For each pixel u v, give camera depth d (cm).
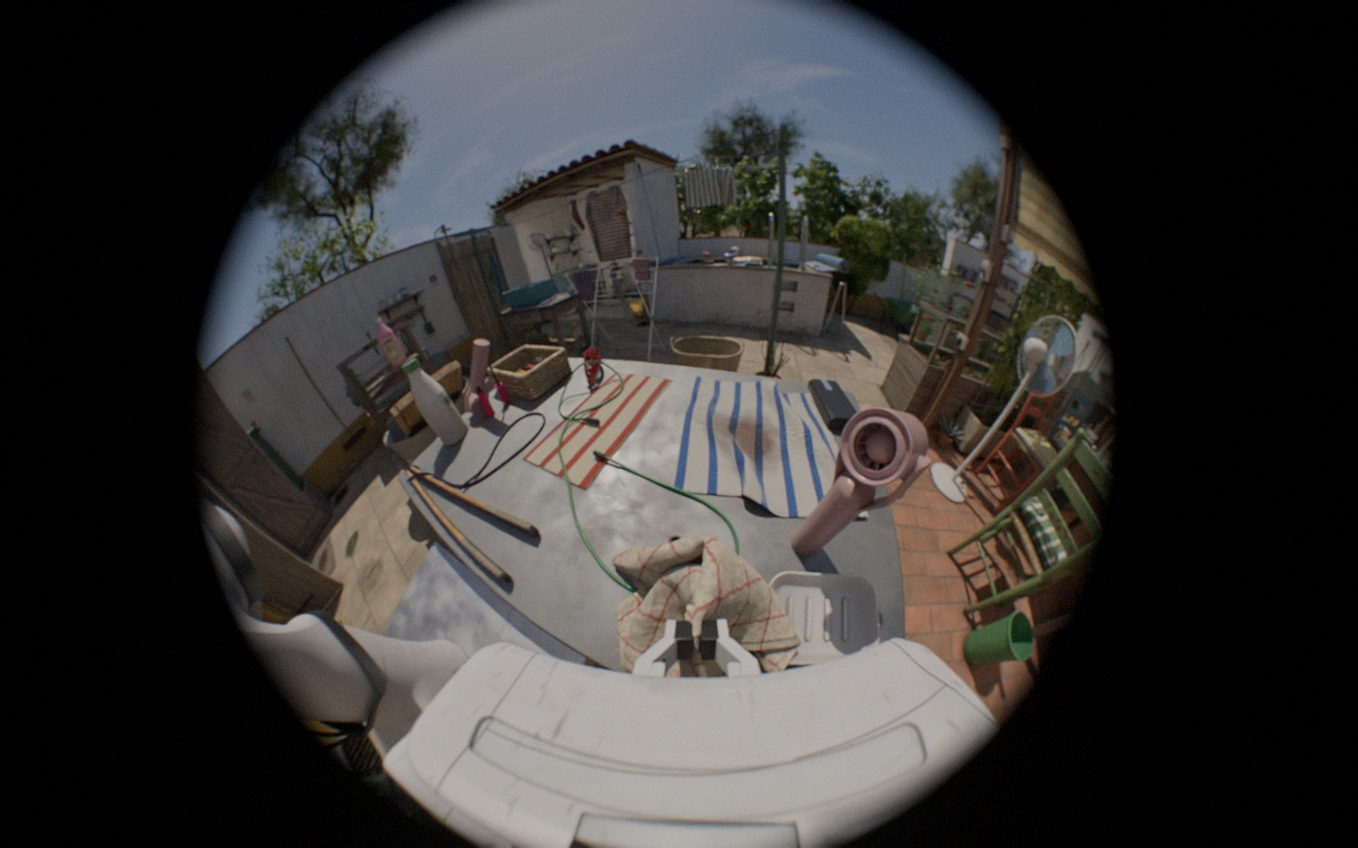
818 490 27.0
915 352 115.9
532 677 5.8
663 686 5.9
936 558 61.6
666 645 8.9
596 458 36.1
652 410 44.0
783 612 14.9
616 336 307.2
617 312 405.7
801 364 207.8
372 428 181.7
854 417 11.9
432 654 15.2
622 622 18.4
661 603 16.9
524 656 6.9
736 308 279.7
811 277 216.3
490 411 48.5
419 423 67.6
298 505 72.2
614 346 256.7
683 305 304.5
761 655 13.7
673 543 16.6
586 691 5.6
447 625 22.4
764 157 95.4
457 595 26.6
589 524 28.0
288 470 71.0
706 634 9.5
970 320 63.8
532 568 23.7
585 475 33.8
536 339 250.5
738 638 13.4
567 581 22.6
